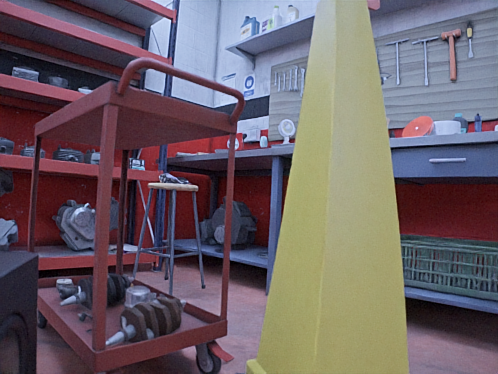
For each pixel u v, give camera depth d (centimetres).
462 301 132.0
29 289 66.8
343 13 74.8
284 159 212.8
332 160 68.0
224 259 105.6
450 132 156.2
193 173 324.5
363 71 74.4
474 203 185.3
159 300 100.2
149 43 304.3
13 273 57.2
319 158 71.8
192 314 118.4
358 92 72.9
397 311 69.2
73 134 123.6
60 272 221.2
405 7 219.3
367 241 68.5
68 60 249.6
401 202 216.8
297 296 70.8
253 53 317.4
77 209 221.0
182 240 303.2
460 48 193.9
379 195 71.2
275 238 204.5
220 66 357.7
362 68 74.4
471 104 188.4
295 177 80.7
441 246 148.6
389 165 73.3
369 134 72.4
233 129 108.1
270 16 286.7
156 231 255.1
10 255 68.6
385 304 68.2
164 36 315.9
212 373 100.9
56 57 243.6
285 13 299.3
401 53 221.0
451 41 194.6
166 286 212.1
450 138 136.9
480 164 130.3
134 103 83.3
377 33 235.8
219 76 357.5
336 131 69.3
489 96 181.5
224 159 243.6
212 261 312.1
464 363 114.0
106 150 78.5
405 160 153.2
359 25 76.1
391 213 71.8
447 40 199.5
